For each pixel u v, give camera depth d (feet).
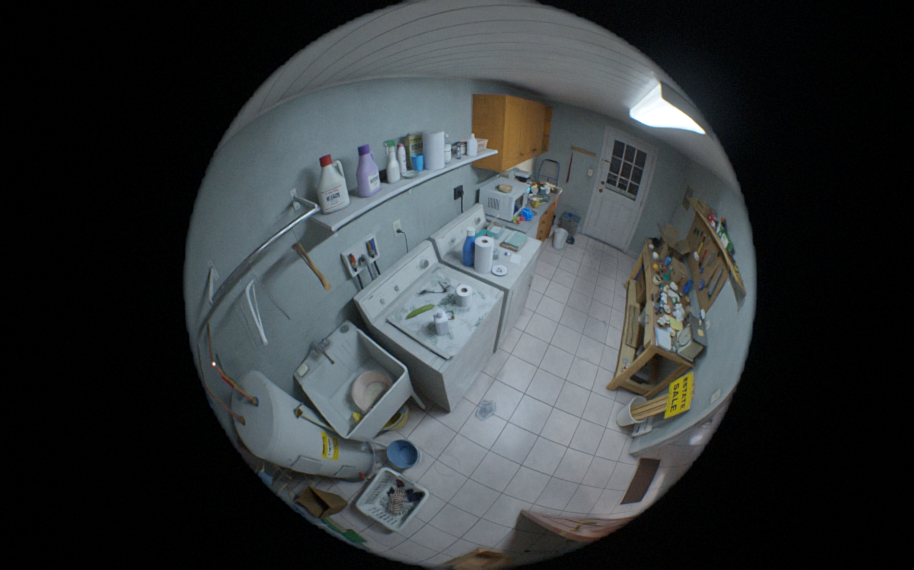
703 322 3.447
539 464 4.592
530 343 7.532
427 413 5.788
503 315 5.801
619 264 10.731
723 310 2.710
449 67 2.691
